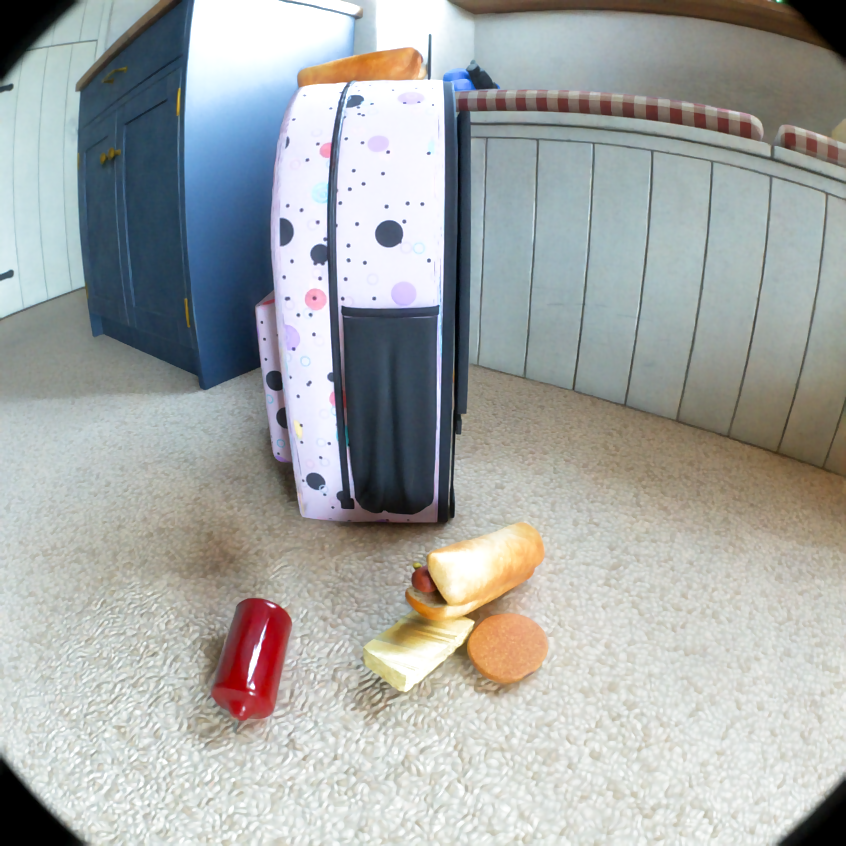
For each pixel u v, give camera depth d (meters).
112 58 0.684
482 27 1.019
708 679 0.325
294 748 0.286
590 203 0.692
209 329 0.793
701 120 0.527
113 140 0.766
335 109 0.372
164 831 0.198
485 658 0.352
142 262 0.833
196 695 0.314
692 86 0.815
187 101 0.593
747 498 0.551
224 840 0.206
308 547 0.486
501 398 0.805
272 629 0.338
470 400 0.796
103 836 0.174
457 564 0.342
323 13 0.716
